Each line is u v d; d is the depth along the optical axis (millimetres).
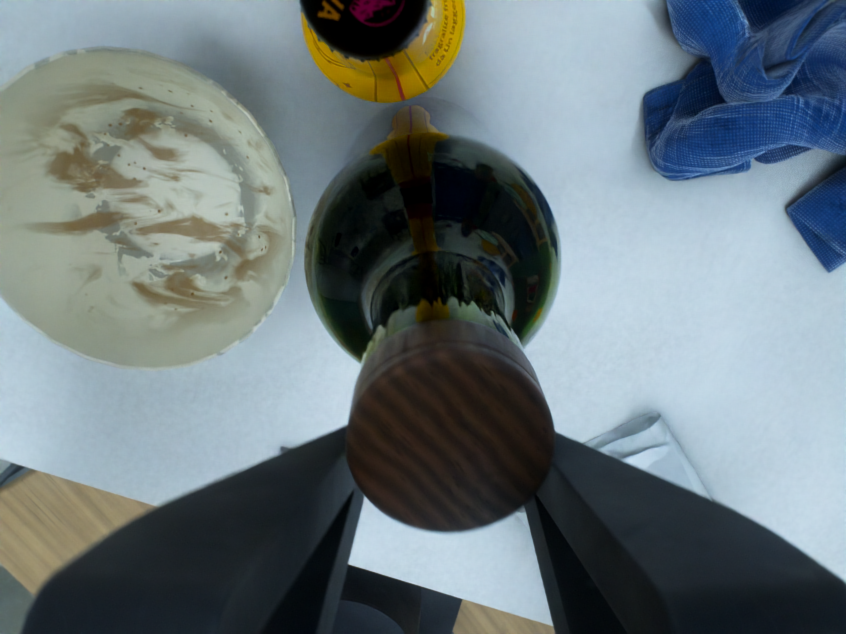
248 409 419
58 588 70
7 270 330
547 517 121
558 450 117
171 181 368
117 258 373
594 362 413
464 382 103
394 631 525
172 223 375
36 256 345
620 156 374
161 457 428
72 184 356
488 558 459
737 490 445
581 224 385
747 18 347
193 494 95
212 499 94
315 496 100
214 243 380
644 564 75
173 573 73
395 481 108
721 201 383
